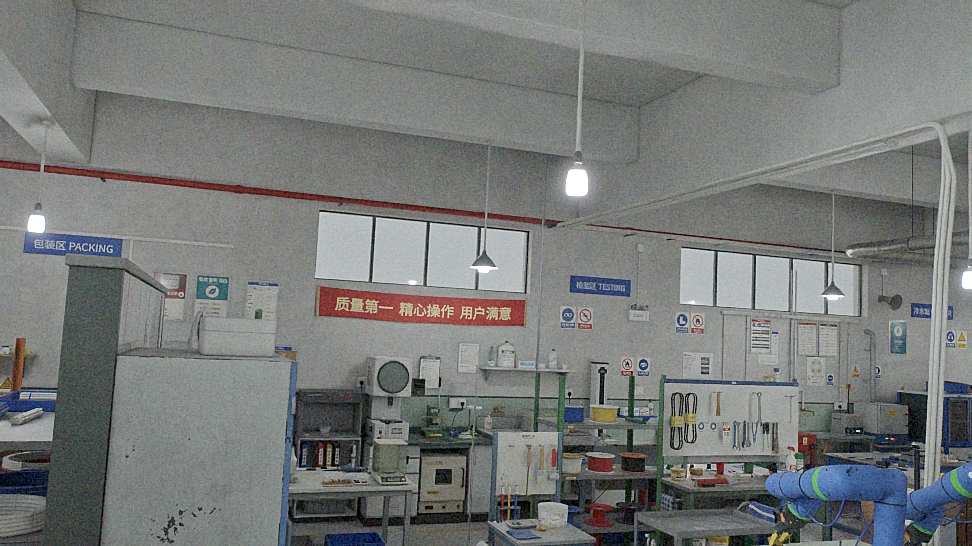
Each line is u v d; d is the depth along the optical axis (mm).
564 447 8436
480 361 8158
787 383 6446
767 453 6327
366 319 7757
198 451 1955
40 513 2532
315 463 7329
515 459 4224
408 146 8033
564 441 7763
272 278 7459
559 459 4309
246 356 2154
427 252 8134
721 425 6185
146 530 1901
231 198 7374
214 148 7349
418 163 8060
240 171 7419
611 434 8651
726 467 6869
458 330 8094
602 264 8754
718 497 6400
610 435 8646
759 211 9590
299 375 7489
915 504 3316
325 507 7181
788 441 6410
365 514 7027
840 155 4771
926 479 4041
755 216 9563
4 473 3037
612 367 8713
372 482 5329
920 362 10378
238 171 7413
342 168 7772
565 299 8560
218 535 1959
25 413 2849
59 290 6807
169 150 7206
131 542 1888
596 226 8518
